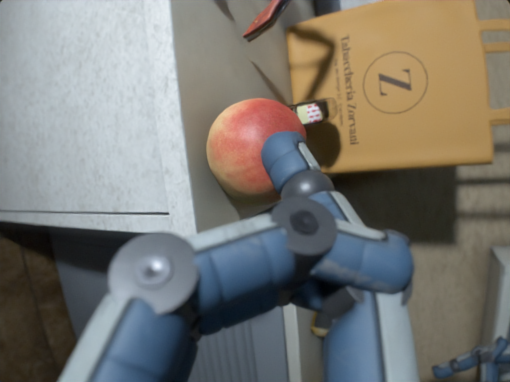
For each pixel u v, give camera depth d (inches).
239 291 2.20
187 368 2.56
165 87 7.85
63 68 11.30
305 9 19.35
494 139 21.16
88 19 10.01
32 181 14.45
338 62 14.40
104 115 10.27
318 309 3.16
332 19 14.09
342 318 2.57
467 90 11.78
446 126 12.49
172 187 8.35
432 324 25.84
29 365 28.83
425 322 26.15
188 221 8.26
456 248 23.93
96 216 11.59
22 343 28.61
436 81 12.36
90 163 11.20
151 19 7.73
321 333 18.82
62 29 11.01
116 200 10.70
